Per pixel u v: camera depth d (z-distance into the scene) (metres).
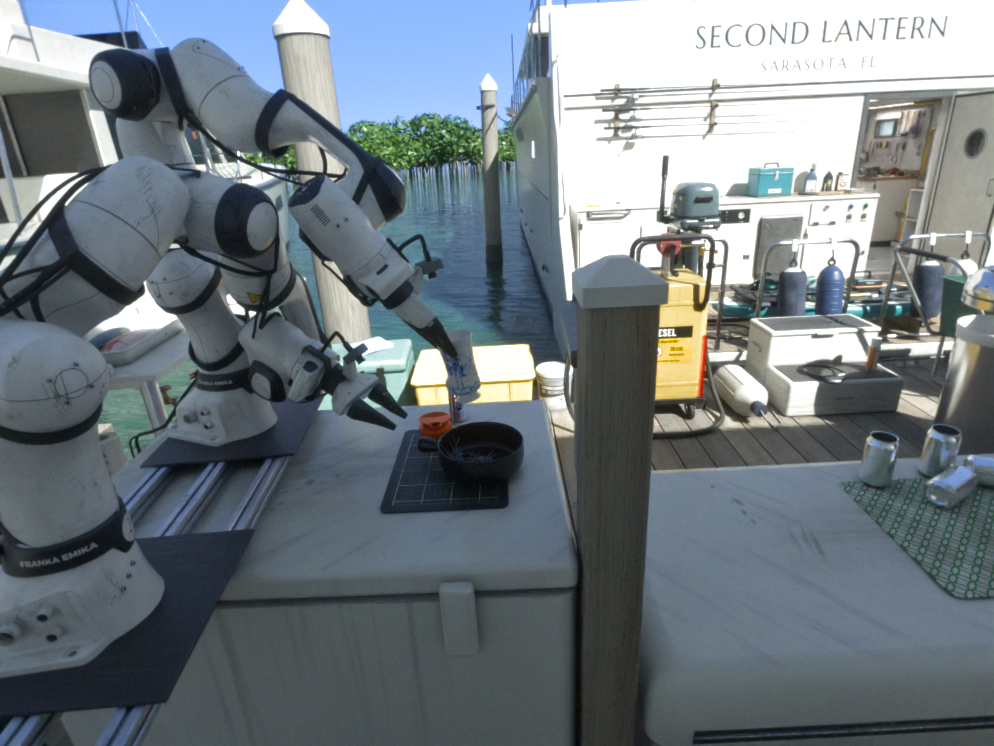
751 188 5.390
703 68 5.228
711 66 5.222
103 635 0.644
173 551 0.807
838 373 2.992
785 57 5.193
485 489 0.977
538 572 0.800
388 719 0.914
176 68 0.844
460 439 1.093
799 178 5.586
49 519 0.598
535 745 0.938
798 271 3.657
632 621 0.829
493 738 0.931
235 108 0.841
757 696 0.867
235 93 0.841
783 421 2.944
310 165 3.272
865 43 5.150
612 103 5.308
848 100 5.319
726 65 5.218
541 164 6.384
